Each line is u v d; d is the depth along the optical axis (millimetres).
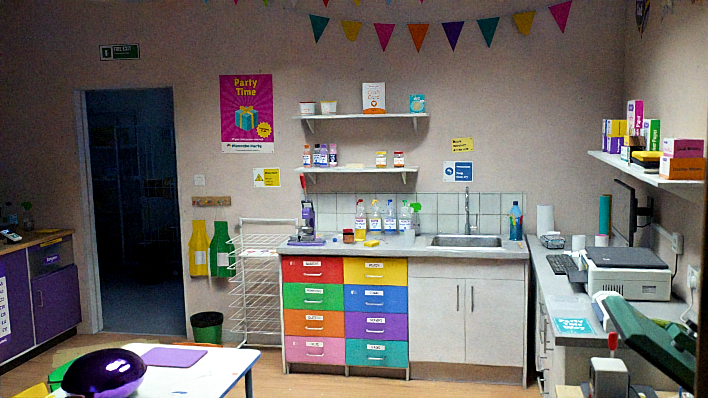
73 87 5283
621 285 3062
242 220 5147
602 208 4390
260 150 5035
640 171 2850
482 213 4758
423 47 4690
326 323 4497
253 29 4921
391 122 4809
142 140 9090
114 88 5213
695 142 2518
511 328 4252
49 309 5141
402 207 4782
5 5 5304
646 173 2782
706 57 2757
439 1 4625
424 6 4650
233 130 5057
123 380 2748
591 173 4578
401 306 4374
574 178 4605
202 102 5080
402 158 4680
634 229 3588
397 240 4605
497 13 4558
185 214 5238
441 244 4730
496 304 4250
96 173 9301
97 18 5160
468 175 4746
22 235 5193
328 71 4851
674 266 3216
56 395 2922
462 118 4703
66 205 5442
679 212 3137
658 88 3540
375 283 4389
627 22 4350
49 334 5143
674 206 3222
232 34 4959
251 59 4955
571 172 4604
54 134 5374
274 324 5213
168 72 5103
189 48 5042
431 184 4812
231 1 4925
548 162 4626
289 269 4498
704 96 2780
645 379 2580
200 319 5191
